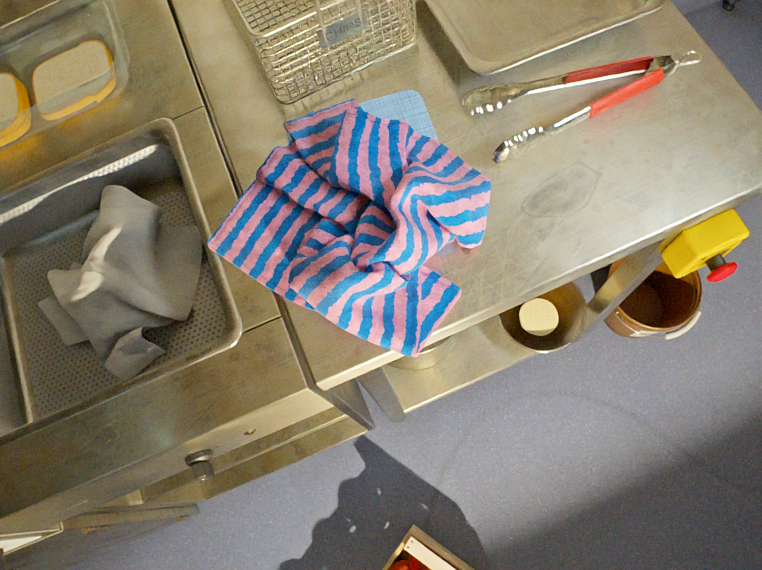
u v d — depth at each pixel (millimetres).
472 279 593
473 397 1433
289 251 621
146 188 778
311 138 647
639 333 1276
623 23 634
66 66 738
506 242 602
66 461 577
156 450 570
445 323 581
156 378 594
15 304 754
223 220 644
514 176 626
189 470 1000
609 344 1437
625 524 1295
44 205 732
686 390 1377
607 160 620
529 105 654
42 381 713
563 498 1330
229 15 753
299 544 1363
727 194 592
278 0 752
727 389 1366
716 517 1274
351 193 609
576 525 1307
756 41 1686
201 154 682
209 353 596
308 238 616
